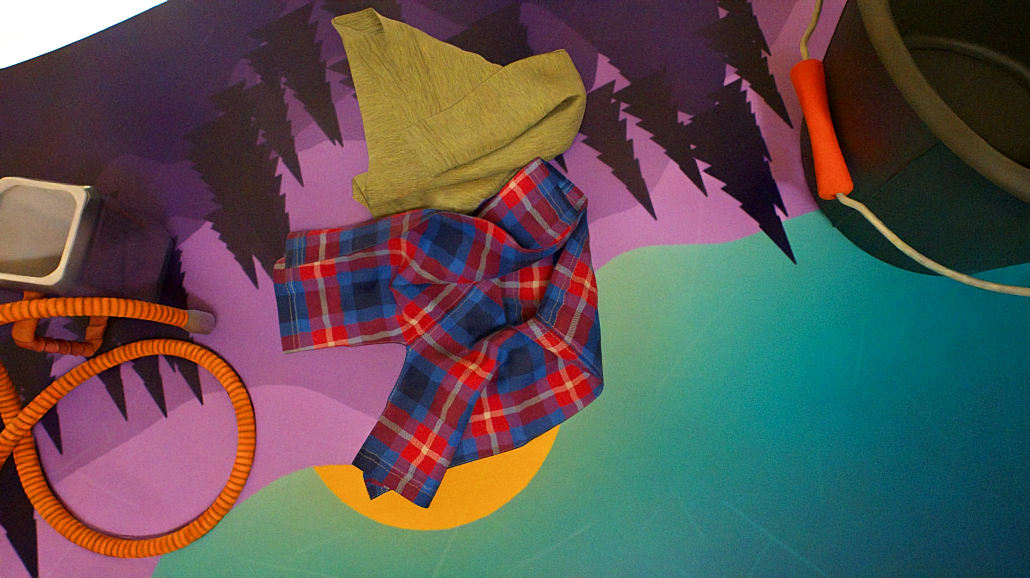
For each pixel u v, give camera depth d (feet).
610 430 1.732
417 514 1.717
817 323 1.758
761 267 1.797
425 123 1.884
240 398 1.762
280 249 1.886
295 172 1.931
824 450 1.692
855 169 1.506
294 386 1.803
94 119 2.005
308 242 1.806
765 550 1.652
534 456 1.730
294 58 2.008
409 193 1.820
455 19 2.003
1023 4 1.749
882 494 1.663
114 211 1.620
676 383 1.747
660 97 1.914
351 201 1.903
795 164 1.851
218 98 1.995
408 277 1.781
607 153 1.889
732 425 1.718
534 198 1.809
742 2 1.962
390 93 1.950
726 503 1.680
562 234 1.813
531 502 1.707
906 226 1.496
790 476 1.684
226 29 2.043
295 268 1.800
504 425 1.740
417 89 1.934
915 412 1.698
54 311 1.509
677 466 1.705
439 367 1.736
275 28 2.033
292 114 1.970
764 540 1.657
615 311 1.795
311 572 1.703
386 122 1.910
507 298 1.782
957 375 1.711
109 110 2.009
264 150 1.951
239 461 1.725
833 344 1.745
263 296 1.860
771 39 1.932
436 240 1.792
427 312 1.792
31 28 5.061
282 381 1.808
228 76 2.008
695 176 1.860
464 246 1.772
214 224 1.913
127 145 1.981
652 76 1.929
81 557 1.743
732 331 1.767
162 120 1.991
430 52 1.921
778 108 1.887
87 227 1.545
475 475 1.728
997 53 1.868
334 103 1.969
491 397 1.753
